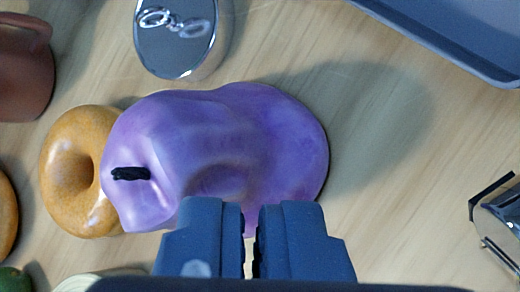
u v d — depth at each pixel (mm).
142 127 314
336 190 382
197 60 422
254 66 418
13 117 519
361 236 372
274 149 366
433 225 349
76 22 517
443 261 345
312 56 394
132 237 475
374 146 369
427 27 349
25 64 502
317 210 115
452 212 343
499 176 330
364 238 371
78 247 508
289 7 404
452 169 344
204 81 441
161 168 303
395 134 362
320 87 390
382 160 366
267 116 367
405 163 359
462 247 340
